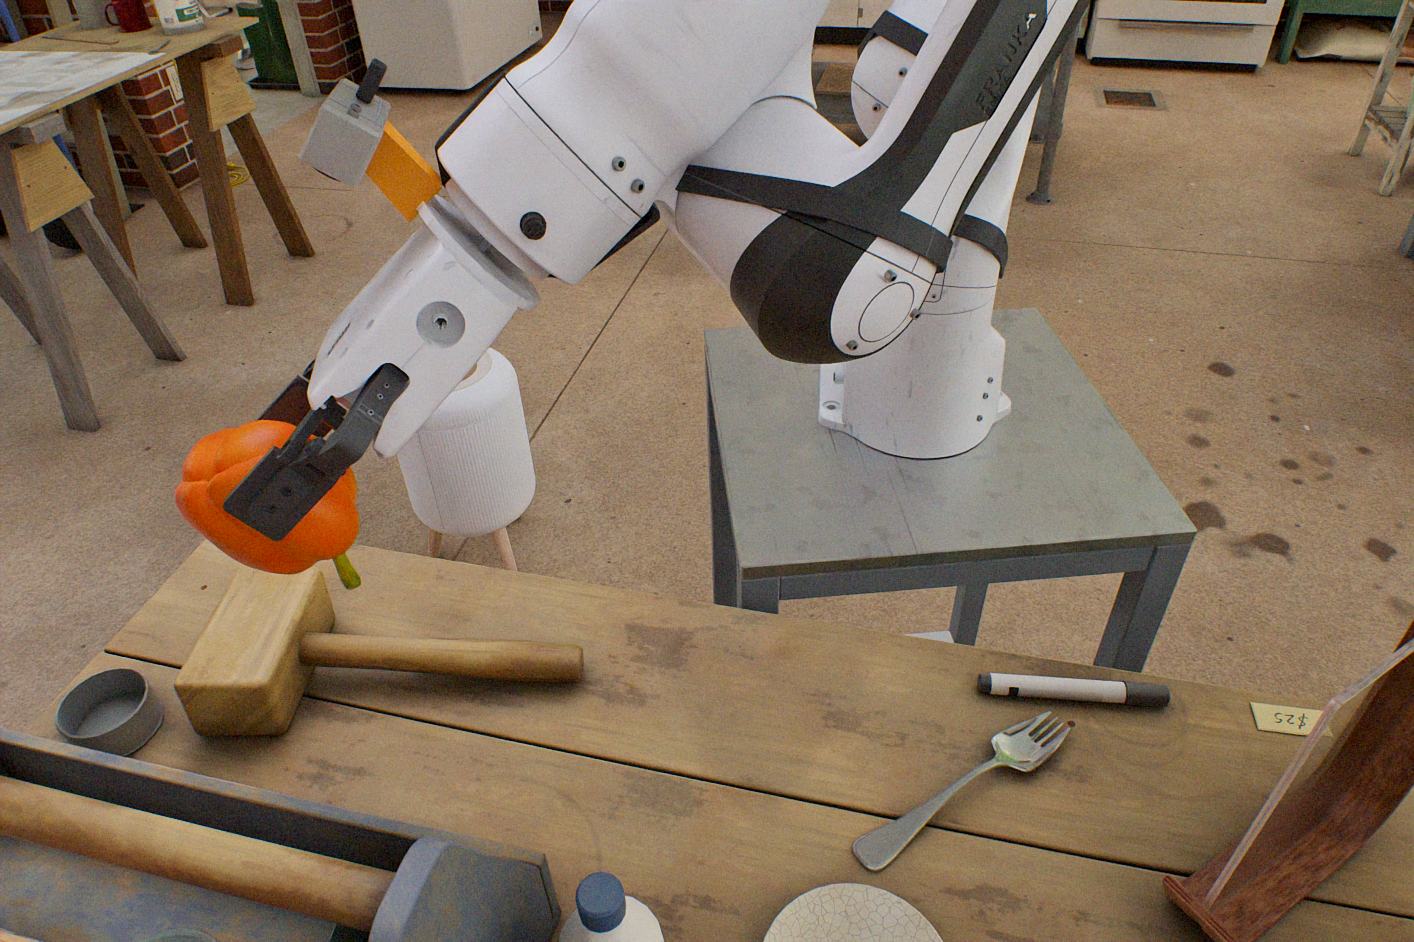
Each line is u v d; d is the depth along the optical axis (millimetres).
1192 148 3535
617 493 2066
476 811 624
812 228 408
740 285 443
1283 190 3207
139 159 2922
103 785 596
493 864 449
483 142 407
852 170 414
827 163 422
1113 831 594
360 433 404
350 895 384
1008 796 617
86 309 2853
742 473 857
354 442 401
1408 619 1695
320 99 4434
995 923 552
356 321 433
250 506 435
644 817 616
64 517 2074
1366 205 3093
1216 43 4170
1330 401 2233
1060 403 924
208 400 2423
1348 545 1851
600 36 393
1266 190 3211
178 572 815
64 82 2187
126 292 2408
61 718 665
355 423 404
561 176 404
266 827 573
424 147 3845
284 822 562
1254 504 1957
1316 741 426
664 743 660
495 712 686
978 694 682
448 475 1661
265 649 661
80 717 687
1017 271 2804
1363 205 3093
